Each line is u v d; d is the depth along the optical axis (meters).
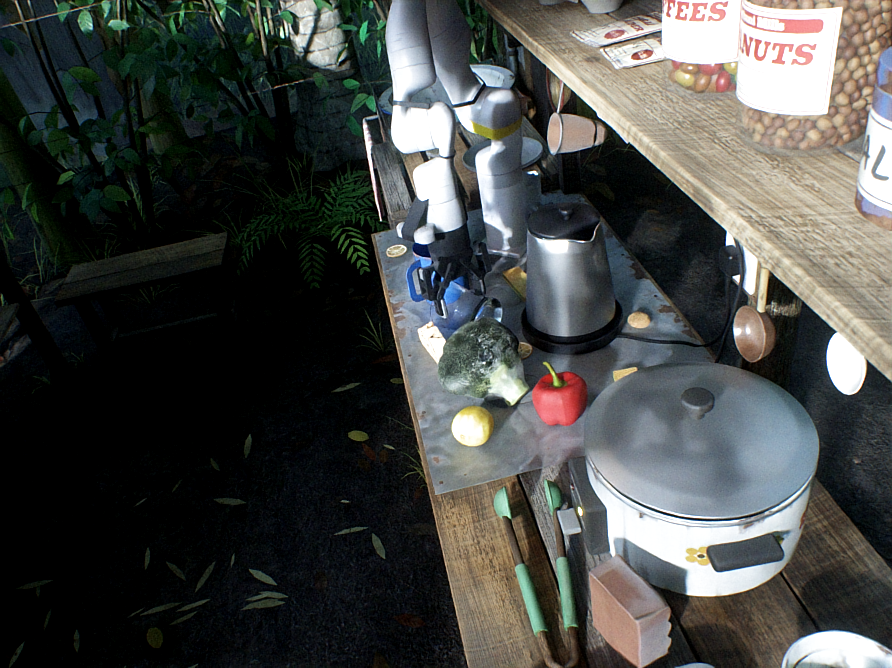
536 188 1.615
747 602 0.868
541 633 0.867
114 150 3.175
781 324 1.195
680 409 0.865
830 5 0.525
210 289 2.662
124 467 2.484
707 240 2.964
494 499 1.017
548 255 1.203
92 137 2.964
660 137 0.671
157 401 2.747
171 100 4.010
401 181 1.911
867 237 0.492
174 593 2.030
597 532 0.890
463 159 1.888
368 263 3.272
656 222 3.143
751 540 0.788
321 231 3.324
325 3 3.168
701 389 0.845
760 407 0.853
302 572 2.011
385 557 2.002
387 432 2.395
